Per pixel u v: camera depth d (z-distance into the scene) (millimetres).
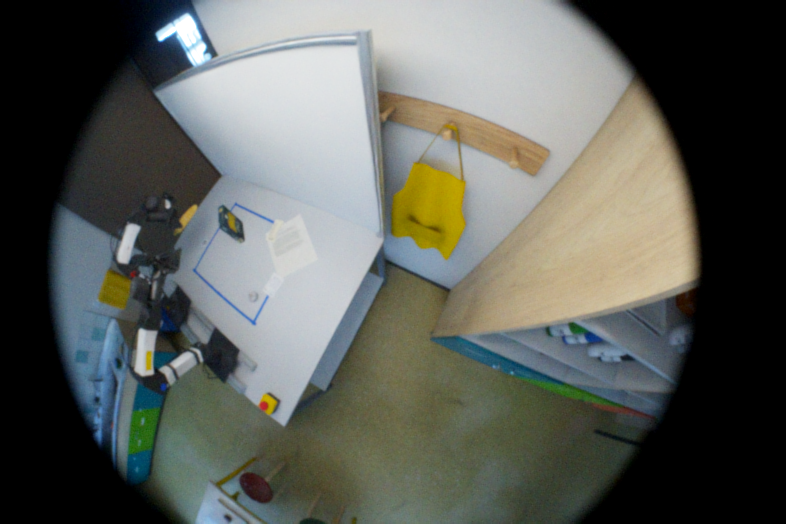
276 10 287
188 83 461
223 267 1007
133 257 427
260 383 805
